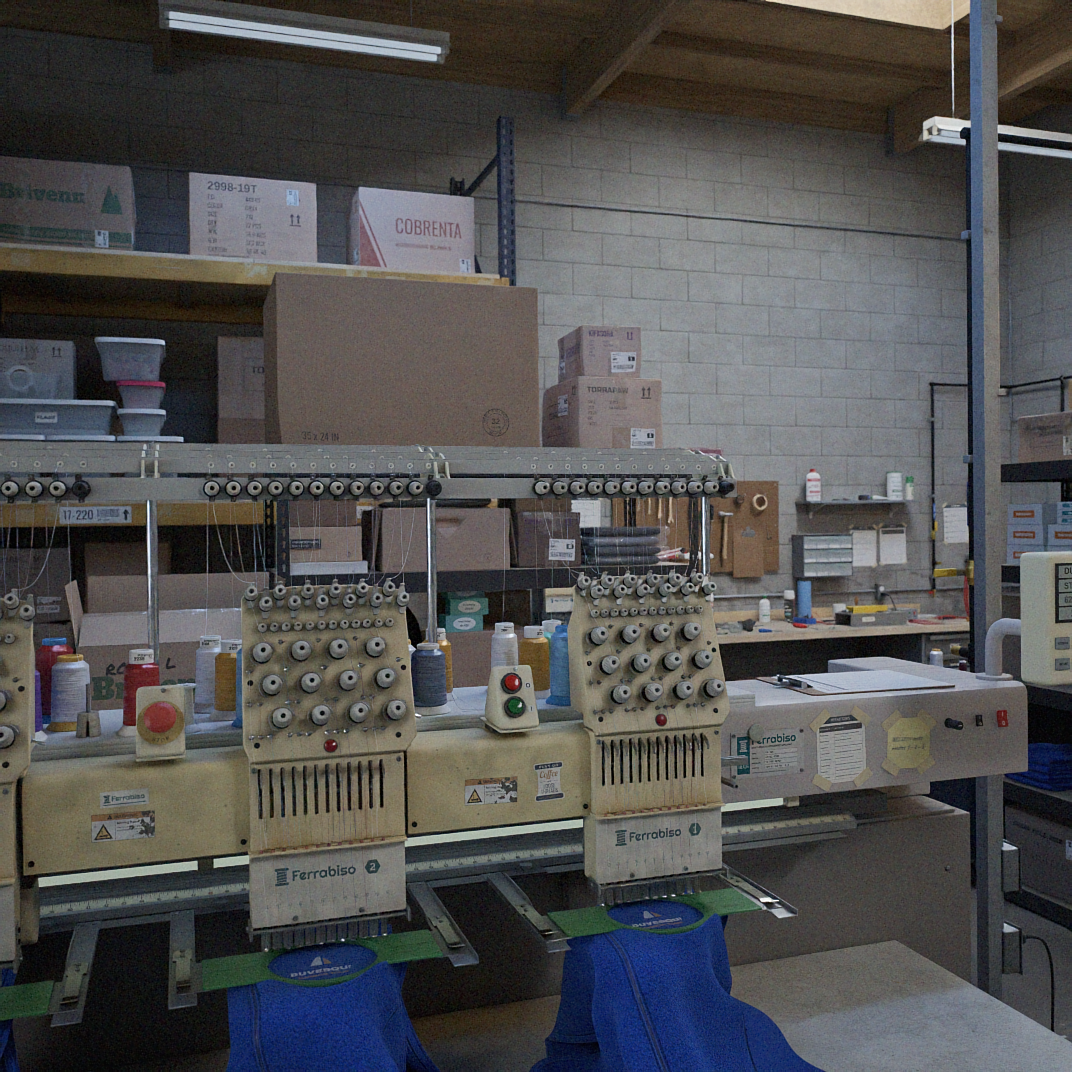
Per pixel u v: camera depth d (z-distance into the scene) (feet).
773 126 23.938
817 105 24.140
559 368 13.978
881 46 21.597
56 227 16.001
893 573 25.026
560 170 22.329
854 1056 5.607
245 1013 4.410
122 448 5.517
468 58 21.542
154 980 5.662
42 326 19.193
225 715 5.416
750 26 20.648
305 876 4.812
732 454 23.654
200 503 16.321
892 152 24.606
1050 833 14.067
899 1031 5.873
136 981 5.633
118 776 4.627
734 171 23.630
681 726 5.389
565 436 13.169
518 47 21.444
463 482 5.475
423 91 21.389
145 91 19.725
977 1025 5.931
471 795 5.124
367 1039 4.447
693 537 13.122
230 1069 4.366
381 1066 4.412
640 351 13.182
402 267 17.687
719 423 23.544
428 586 5.730
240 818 4.784
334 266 16.953
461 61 21.496
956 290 25.550
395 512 11.950
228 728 5.196
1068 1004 11.530
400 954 4.837
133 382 16.196
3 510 15.453
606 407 12.895
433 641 5.728
